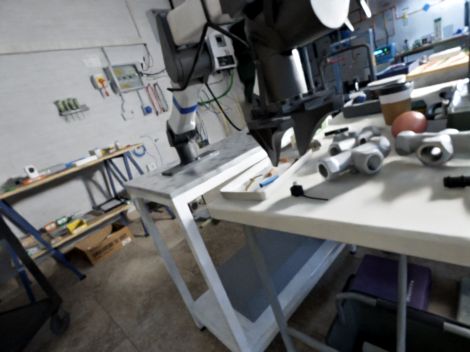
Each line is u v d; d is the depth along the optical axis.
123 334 1.186
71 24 2.258
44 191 2.126
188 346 1.016
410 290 0.856
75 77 2.284
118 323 1.266
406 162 0.412
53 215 2.172
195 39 0.443
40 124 2.103
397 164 0.416
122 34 2.584
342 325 0.740
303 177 0.489
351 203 0.346
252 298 0.842
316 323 0.939
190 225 0.590
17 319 1.245
